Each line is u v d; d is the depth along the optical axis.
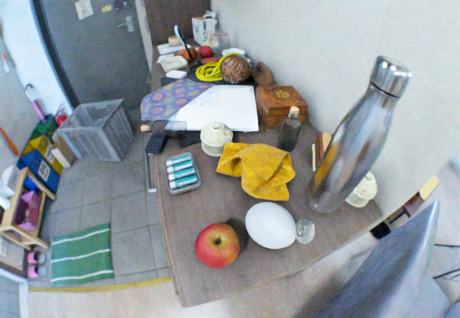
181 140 0.419
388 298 0.277
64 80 1.403
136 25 1.303
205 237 0.226
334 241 0.265
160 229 1.137
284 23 0.424
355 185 0.223
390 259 0.444
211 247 0.218
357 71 0.278
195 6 0.913
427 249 0.317
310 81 0.421
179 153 0.399
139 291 0.864
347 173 0.208
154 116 0.488
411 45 0.156
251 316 0.791
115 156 1.488
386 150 0.265
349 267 0.916
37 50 0.985
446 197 1.110
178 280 0.235
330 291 0.838
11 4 0.487
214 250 0.216
